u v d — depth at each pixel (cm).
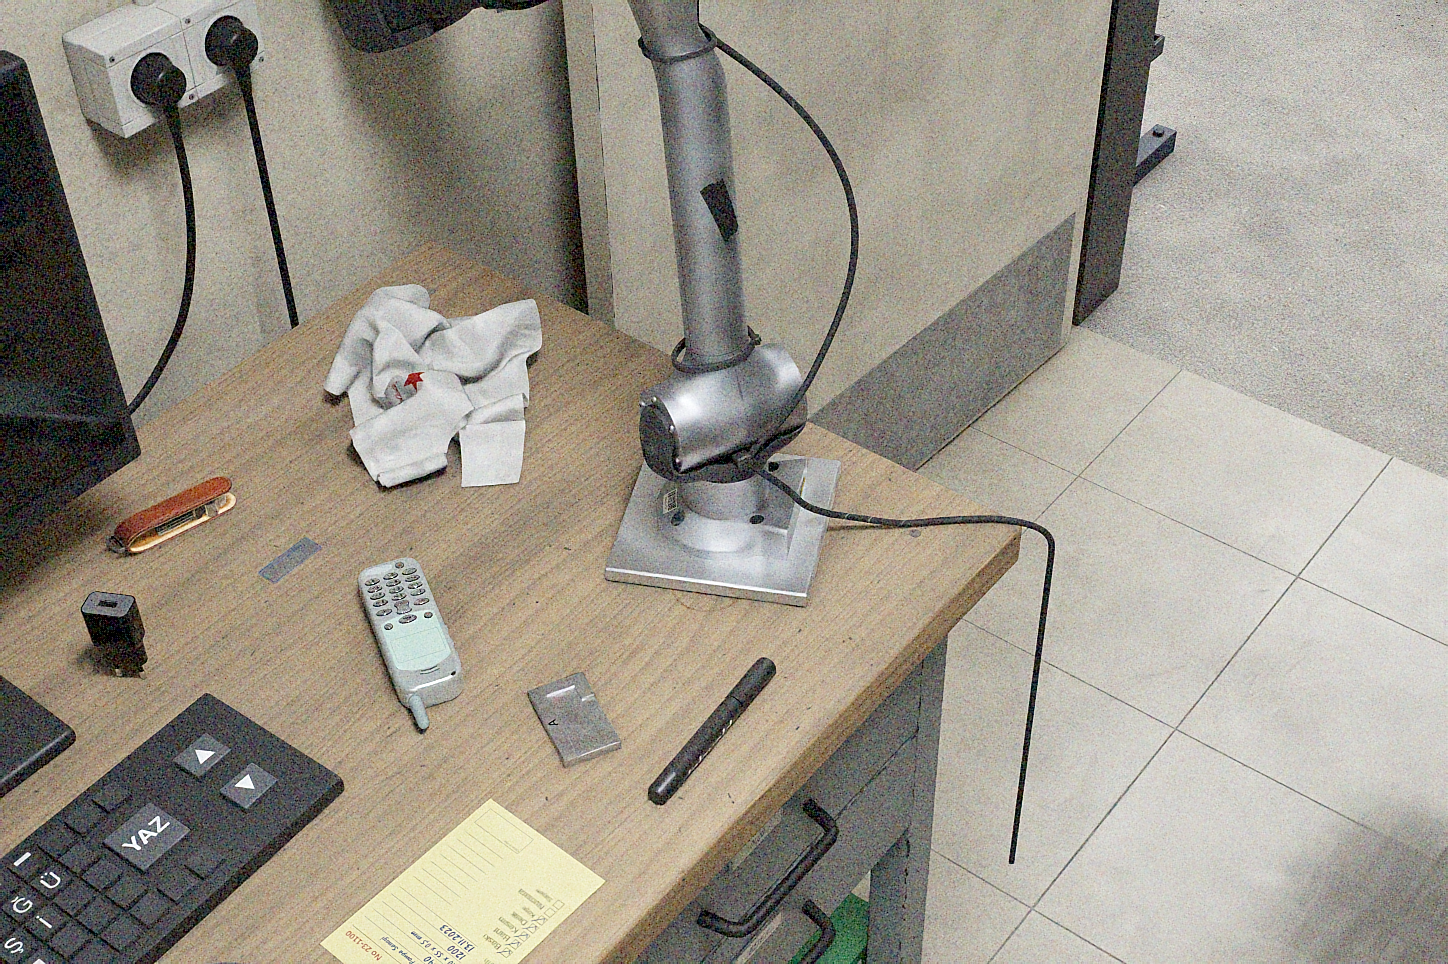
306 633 139.1
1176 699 235.6
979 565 142.9
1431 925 210.0
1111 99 267.5
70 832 124.0
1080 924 211.4
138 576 144.0
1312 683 237.1
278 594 142.2
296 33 162.8
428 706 133.3
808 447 153.4
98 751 131.2
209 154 160.6
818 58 204.8
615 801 126.9
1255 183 320.8
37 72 143.9
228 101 159.9
